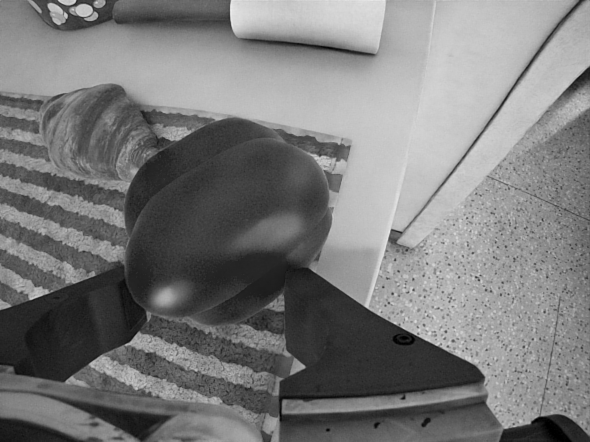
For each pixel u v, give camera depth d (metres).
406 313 0.989
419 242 1.007
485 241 1.050
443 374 0.062
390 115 0.206
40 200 0.193
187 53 0.233
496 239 1.050
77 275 0.175
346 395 0.059
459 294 0.998
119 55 0.240
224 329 0.164
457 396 0.055
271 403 0.151
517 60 0.344
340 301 0.101
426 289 1.009
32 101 0.226
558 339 0.920
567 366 0.887
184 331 0.164
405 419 0.054
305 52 0.227
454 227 1.071
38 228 0.186
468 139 0.526
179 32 0.243
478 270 1.019
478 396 0.055
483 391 0.055
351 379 0.063
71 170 0.174
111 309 0.113
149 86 0.224
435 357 0.068
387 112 0.207
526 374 0.893
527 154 1.156
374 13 0.184
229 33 0.238
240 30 0.210
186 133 0.203
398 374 0.064
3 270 0.178
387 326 0.084
